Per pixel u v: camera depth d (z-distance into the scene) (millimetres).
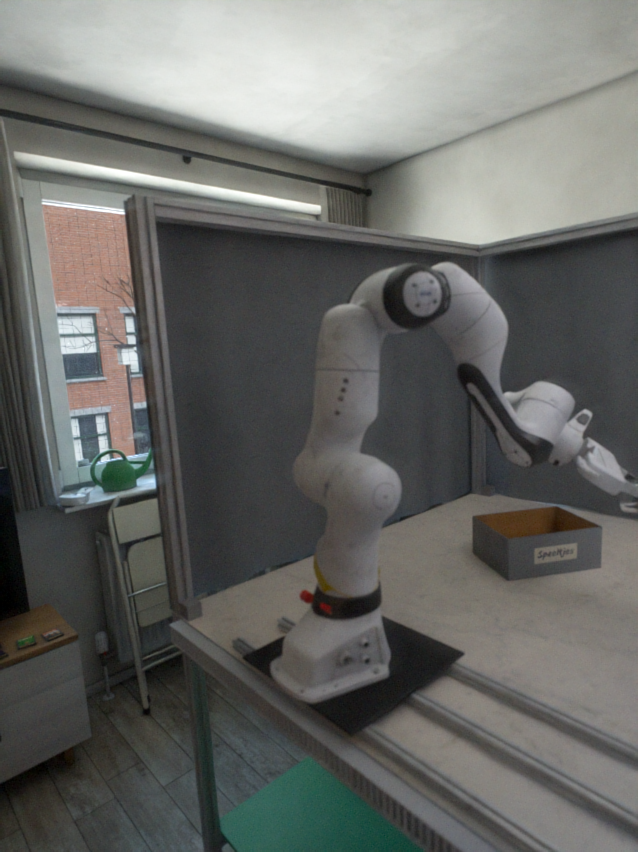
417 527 1732
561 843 630
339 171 3018
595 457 1079
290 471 1487
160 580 2270
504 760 758
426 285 827
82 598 2253
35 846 1600
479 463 2029
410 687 889
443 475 1964
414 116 2376
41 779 1856
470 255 1872
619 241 1611
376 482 824
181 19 1596
